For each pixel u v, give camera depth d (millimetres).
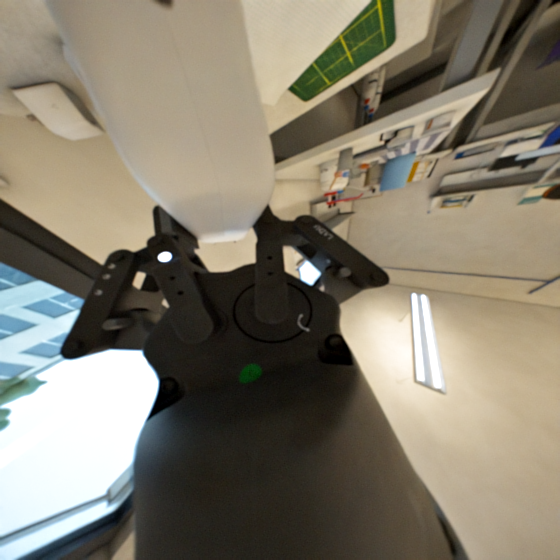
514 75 1152
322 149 474
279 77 256
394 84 1391
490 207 1685
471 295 2462
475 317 2096
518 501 928
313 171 774
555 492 932
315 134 992
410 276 2776
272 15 171
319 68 255
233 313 52
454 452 1132
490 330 1896
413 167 1402
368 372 1726
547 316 1921
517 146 1206
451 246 2128
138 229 420
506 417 1237
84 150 315
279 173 649
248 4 158
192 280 51
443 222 1987
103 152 335
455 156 1414
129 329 56
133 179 384
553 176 1363
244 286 56
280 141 757
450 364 1647
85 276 395
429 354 1777
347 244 61
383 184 960
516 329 1849
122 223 391
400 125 374
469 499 962
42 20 141
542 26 900
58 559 538
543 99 1160
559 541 814
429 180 1779
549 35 983
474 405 1333
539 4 770
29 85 193
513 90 1192
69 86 204
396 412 1385
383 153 580
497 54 1131
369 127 390
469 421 1255
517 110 1238
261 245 56
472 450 1125
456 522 907
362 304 2748
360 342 2079
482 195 1653
